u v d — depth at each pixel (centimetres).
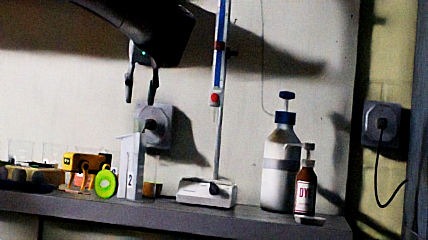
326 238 198.9
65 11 275.4
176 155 271.5
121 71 273.3
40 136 276.4
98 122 274.2
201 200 230.3
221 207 231.5
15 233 208.5
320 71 266.3
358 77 267.1
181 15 176.1
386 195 266.3
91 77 274.5
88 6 175.3
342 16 265.4
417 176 232.3
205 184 232.9
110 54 273.7
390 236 266.2
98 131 274.3
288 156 242.5
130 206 204.0
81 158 246.4
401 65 265.6
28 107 276.8
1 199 207.6
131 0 175.2
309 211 217.2
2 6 277.8
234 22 269.2
